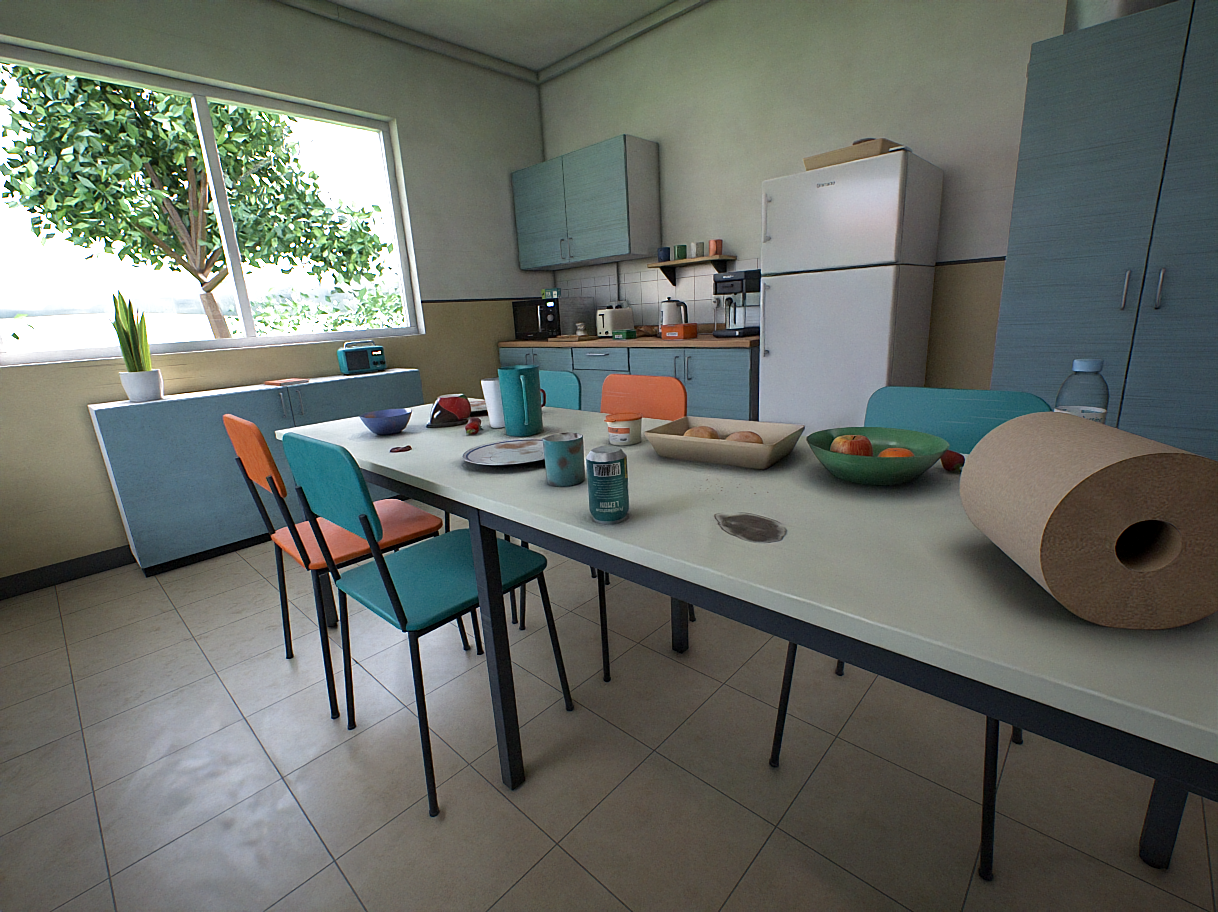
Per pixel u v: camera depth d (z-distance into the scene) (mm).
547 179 3780
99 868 1160
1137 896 992
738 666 1691
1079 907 981
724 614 739
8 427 2362
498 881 1087
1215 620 542
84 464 2555
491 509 1036
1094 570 530
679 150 3435
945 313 2664
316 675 1767
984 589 624
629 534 835
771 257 2548
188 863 1160
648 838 1158
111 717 1624
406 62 3375
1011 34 2281
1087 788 1212
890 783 1254
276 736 1511
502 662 1216
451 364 3878
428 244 3636
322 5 2967
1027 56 2263
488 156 3871
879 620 576
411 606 1241
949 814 1171
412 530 1695
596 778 1315
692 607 1935
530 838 1173
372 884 1095
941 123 2508
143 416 2436
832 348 2452
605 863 1111
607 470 853
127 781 1385
